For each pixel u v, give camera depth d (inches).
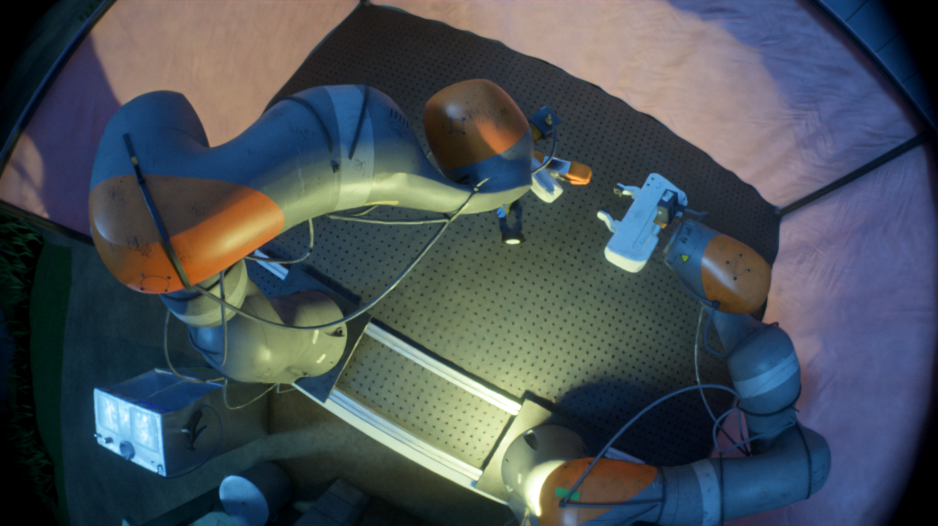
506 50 47.23
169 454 35.28
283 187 11.26
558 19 38.73
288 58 43.70
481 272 40.91
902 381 13.93
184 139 9.58
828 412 21.45
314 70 46.64
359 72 46.39
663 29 31.48
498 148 16.49
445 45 47.35
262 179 10.56
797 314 32.82
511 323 39.84
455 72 46.29
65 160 19.49
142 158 8.16
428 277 40.77
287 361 25.85
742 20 23.79
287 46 42.00
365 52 47.18
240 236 10.67
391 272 40.86
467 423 38.14
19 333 62.93
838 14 16.16
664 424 37.42
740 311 20.26
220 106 37.75
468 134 16.14
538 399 38.22
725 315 23.59
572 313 40.07
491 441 37.30
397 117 13.57
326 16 45.32
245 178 10.13
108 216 7.46
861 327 21.14
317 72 46.54
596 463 21.65
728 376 38.40
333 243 41.70
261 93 43.21
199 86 32.67
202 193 9.19
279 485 58.06
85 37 14.91
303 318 30.68
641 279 40.85
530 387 38.48
